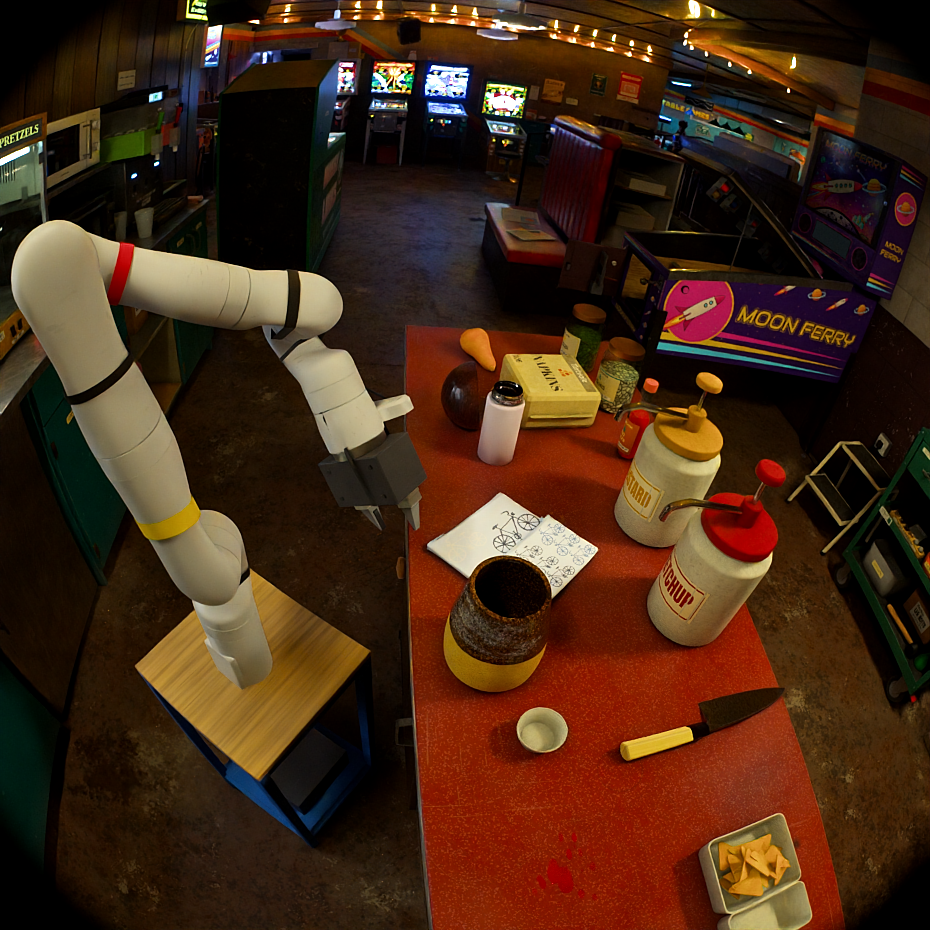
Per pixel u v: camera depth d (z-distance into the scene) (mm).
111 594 1637
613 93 8148
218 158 2780
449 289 3852
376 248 4370
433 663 703
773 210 3211
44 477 1253
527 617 592
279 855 1124
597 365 1364
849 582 2048
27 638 1086
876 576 1887
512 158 6996
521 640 602
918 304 1981
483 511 912
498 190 6685
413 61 7101
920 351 2010
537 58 7654
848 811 1282
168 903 901
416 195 5965
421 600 778
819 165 2221
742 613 821
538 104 8284
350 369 636
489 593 718
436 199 5898
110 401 434
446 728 633
